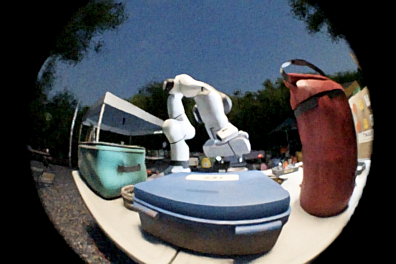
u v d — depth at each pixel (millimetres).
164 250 82
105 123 3287
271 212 74
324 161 82
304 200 113
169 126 528
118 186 256
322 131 97
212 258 68
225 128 330
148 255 59
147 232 124
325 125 89
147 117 2674
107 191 207
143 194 136
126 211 182
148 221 122
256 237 67
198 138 16612
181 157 558
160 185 173
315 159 109
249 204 90
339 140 52
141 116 2425
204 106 323
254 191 119
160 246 91
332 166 59
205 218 99
